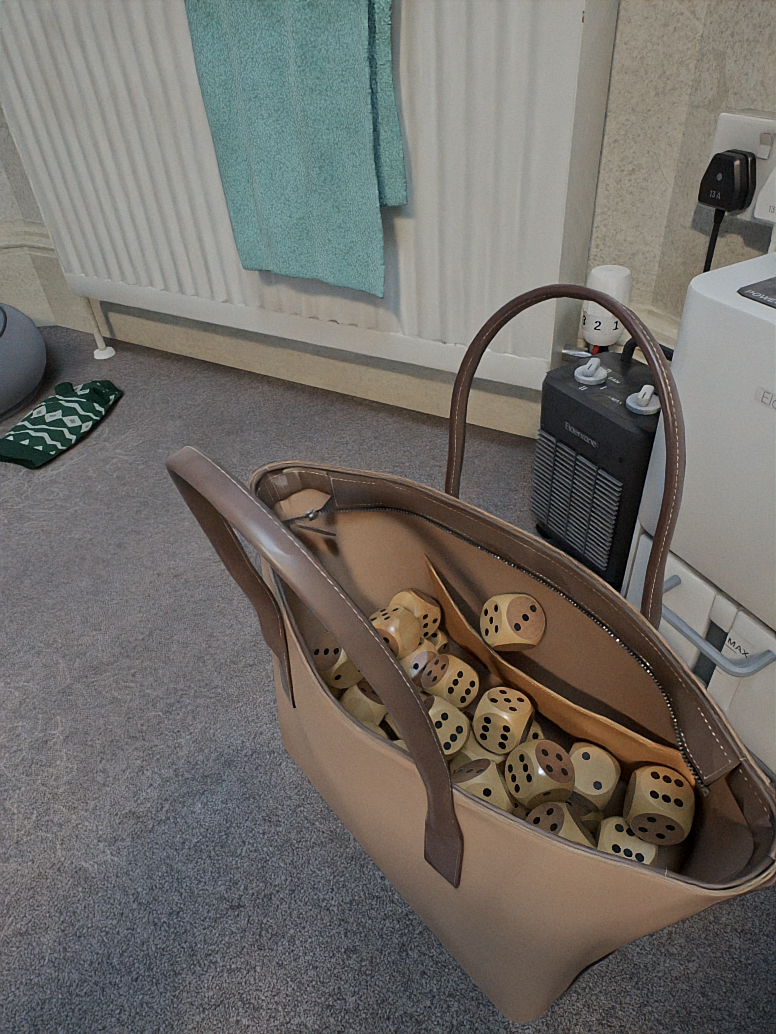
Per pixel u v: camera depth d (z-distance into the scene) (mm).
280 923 535
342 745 419
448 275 820
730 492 521
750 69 644
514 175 716
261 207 819
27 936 541
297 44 672
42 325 1516
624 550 737
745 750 367
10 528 954
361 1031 478
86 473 1048
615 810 584
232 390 1223
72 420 1122
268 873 565
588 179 745
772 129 611
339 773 444
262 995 499
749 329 458
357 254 801
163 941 531
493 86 677
